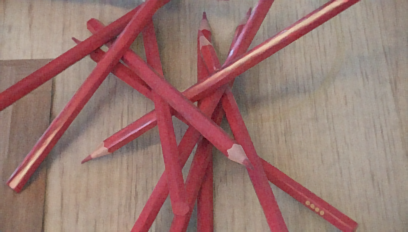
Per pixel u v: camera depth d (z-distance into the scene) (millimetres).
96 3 581
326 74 549
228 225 498
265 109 537
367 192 507
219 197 507
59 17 576
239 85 546
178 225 481
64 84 549
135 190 510
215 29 569
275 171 491
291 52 558
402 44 560
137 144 526
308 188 509
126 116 536
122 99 542
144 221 473
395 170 514
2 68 552
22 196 506
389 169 515
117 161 520
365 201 504
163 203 481
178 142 526
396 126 529
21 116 534
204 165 503
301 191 485
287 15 574
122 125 533
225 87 510
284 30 495
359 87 544
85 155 522
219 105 522
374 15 572
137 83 521
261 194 470
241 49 519
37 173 513
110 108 539
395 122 531
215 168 517
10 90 487
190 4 580
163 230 497
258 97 541
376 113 534
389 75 548
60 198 508
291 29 494
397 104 537
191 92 503
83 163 520
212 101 504
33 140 525
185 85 547
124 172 516
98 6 580
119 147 513
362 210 501
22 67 552
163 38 566
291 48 560
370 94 541
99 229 498
